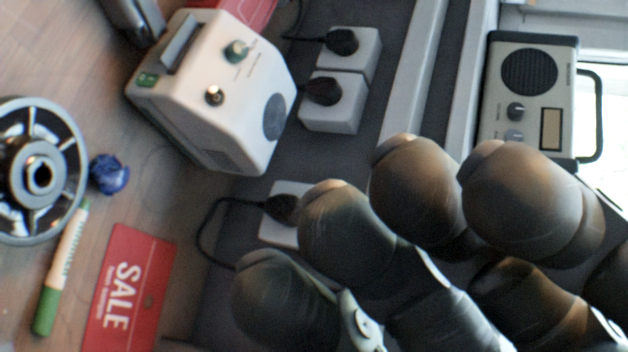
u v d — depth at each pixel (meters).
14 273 0.227
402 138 0.061
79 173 0.286
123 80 0.368
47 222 0.249
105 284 0.329
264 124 0.464
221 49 0.419
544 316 0.064
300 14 0.737
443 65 0.708
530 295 0.064
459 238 0.060
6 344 0.191
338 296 0.071
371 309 0.069
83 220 0.300
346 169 0.605
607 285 0.054
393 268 0.066
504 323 0.065
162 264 0.417
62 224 0.262
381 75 0.695
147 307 0.387
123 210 0.367
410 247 0.071
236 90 0.422
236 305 0.055
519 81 0.711
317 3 0.781
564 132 0.668
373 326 0.076
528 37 0.749
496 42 0.750
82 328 0.291
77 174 0.284
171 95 0.362
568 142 0.660
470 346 0.070
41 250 0.259
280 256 0.063
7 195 0.209
